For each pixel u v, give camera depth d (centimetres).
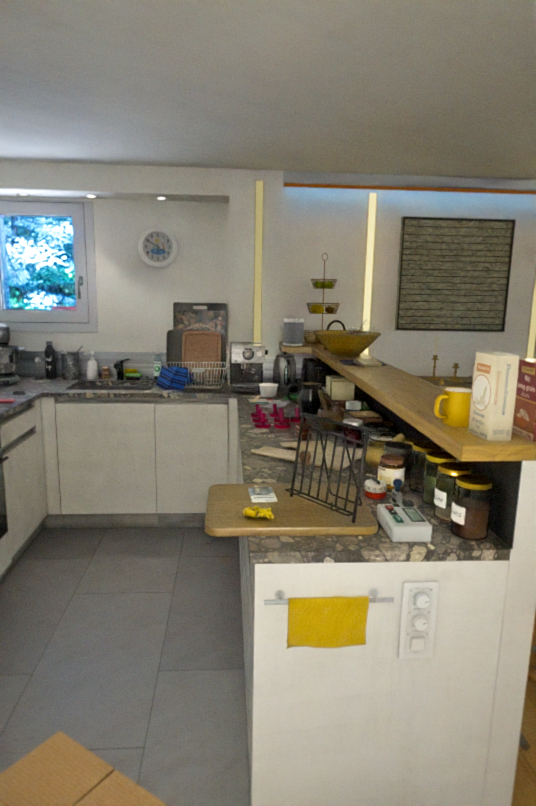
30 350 388.8
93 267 379.9
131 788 160.5
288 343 363.2
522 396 136.1
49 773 164.9
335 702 142.1
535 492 134.0
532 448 129.5
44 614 263.8
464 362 410.9
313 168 343.2
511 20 155.8
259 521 145.1
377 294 396.9
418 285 394.2
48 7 153.3
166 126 261.6
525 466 132.5
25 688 214.6
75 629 252.6
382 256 391.8
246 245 357.4
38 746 174.6
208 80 204.0
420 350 406.9
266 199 352.6
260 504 156.8
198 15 156.3
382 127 257.1
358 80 201.4
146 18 158.5
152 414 342.7
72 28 165.4
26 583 291.3
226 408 344.9
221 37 169.5
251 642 152.1
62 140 289.4
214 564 315.4
